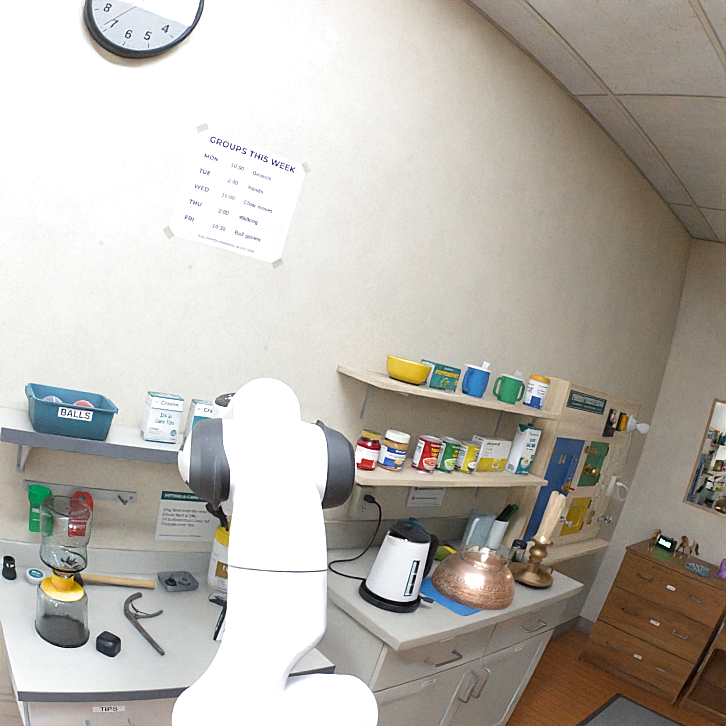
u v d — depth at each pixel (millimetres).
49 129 1012
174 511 1439
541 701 2491
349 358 1717
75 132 1056
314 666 1216
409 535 1503
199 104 1234
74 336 1176
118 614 1146
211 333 1412
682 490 3198
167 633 1152
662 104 1904
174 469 1419
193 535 1491
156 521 1409
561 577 2041
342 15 1408
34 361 1120
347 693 569
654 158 2456
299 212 1495
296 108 1406
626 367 2992
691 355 3311
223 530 1423
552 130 2125
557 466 2449
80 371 1203
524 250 2149
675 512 3202
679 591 2667
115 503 1322
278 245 1477
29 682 765
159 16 1076
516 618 1769
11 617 930
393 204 1692
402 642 1311
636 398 3191
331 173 1528
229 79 1263
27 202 1026
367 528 1904
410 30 1570
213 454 633
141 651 1039
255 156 1369
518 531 2380
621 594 2937
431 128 1718
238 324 1457
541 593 1835
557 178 2205
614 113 2168
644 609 2800
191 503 1469
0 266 1018
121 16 1016
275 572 545
